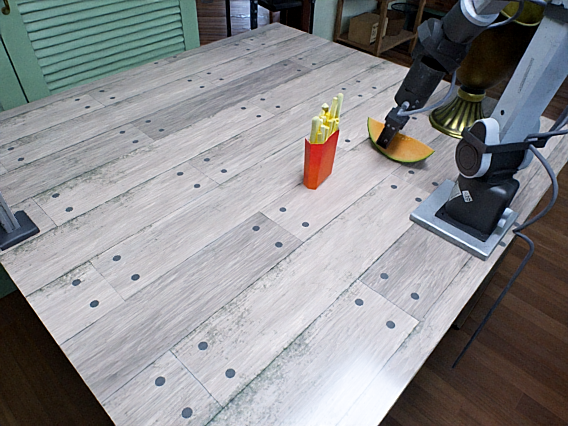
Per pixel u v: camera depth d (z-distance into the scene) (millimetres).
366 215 697
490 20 569
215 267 603
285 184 752
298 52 1218
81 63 1312
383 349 514
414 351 513
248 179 760
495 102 1021
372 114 954
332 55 1209
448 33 614
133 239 640
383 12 2840
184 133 870
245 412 452
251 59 1169
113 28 1331
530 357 1417
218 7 4227
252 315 545
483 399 1304
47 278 579
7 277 1495
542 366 1392
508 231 678
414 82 703
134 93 997
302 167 792
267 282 586
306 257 623
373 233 665
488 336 1475
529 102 508
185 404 456
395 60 3326
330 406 460
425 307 562
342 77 1099
